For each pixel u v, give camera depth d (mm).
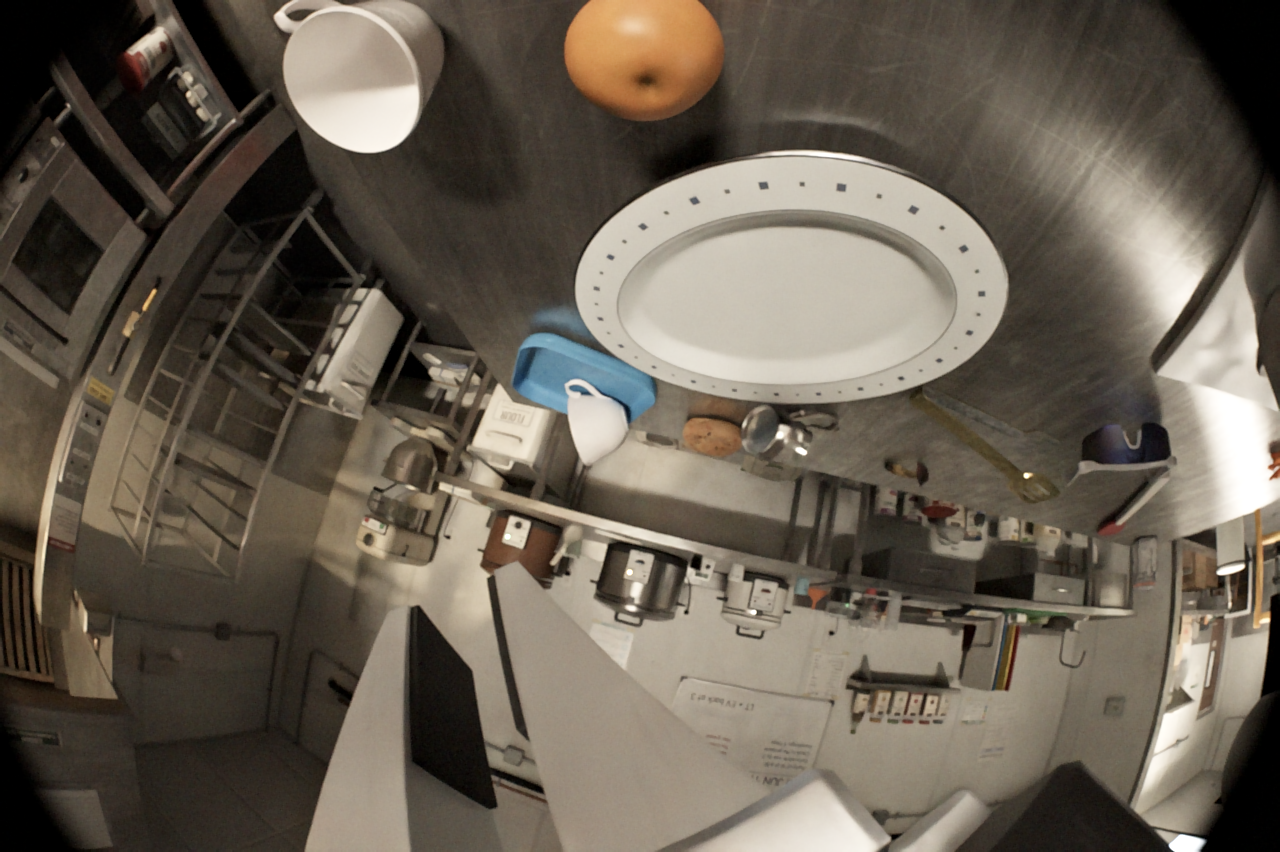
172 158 767
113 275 530
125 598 991
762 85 167
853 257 248
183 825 601
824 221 230
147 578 1161
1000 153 139
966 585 1509
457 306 464
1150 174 77
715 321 364
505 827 1860
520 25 154
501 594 65
